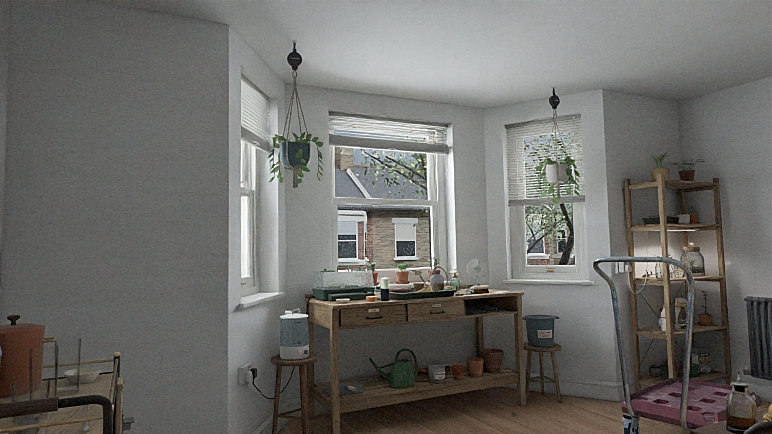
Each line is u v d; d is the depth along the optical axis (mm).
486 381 3557
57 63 2330
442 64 3333
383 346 3827
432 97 4057
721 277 3871
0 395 1410
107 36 2429
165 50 2540
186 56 2582
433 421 3384
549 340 3783
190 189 2545
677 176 4247
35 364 1476
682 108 4282
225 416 2541
